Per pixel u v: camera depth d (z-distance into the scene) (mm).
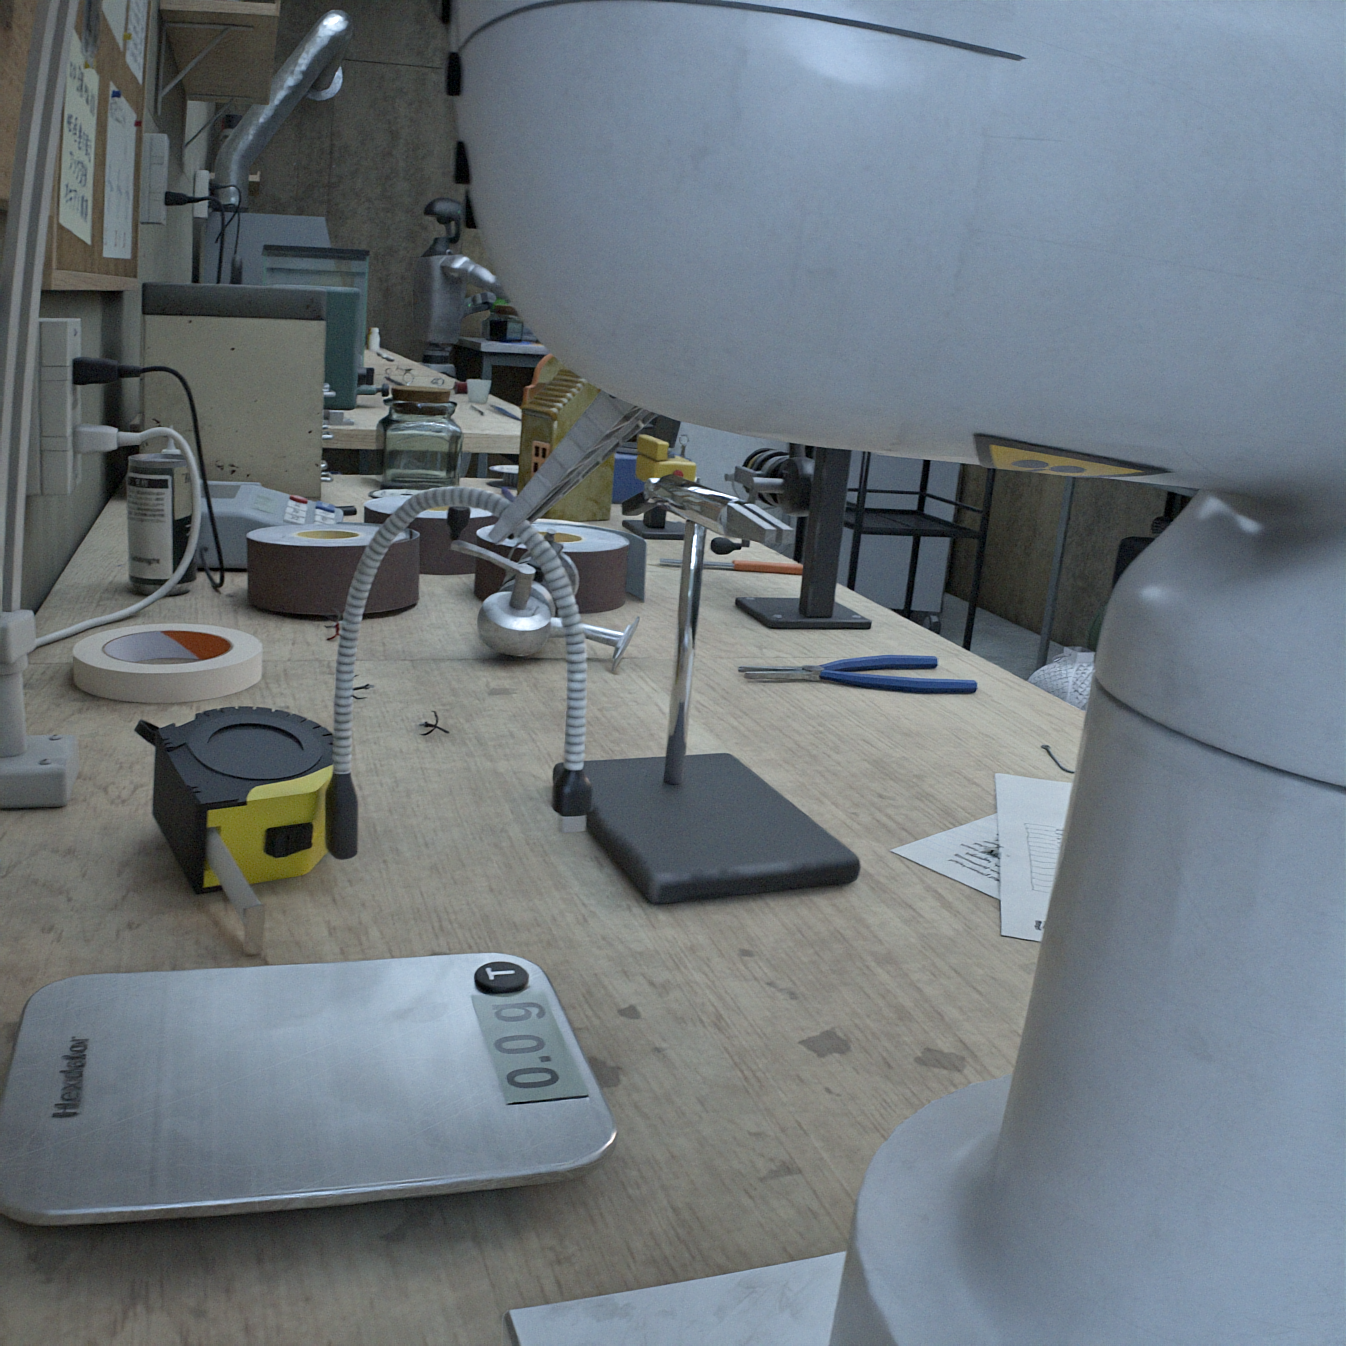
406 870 530
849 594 1161
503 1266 311
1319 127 114
